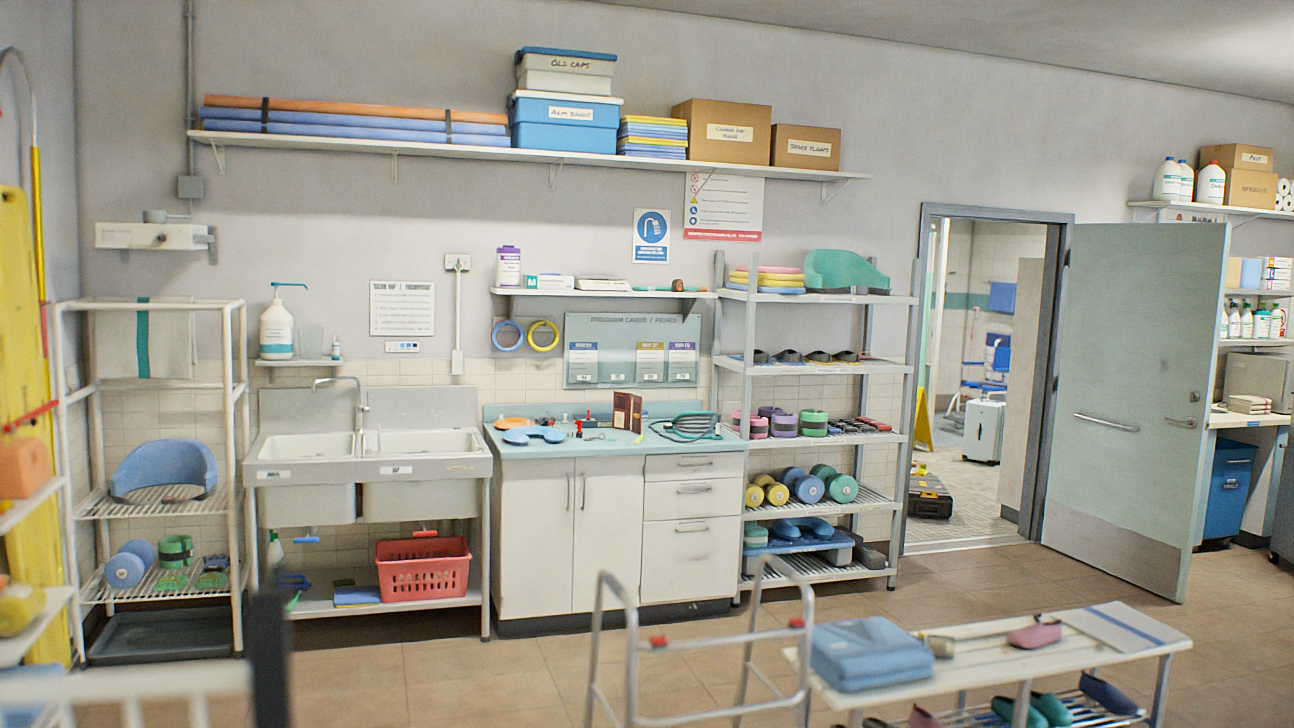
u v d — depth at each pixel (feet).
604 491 12.863
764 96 14.883
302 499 11.769
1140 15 12.914
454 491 12.402
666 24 14.182
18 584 8.113
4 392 8.883
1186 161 18.024
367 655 12.130
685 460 13.194
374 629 12.964
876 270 15.142
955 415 29.892
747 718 10.871
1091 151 17.196
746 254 15.193
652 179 14.483
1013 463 19.379
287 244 12.892
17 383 9.236
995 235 31.603
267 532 13.162
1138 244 15.551
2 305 8.898
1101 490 16.410
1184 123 17.867
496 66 13.455
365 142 11.931
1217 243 14.060
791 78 14.988
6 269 9.023
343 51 12.746
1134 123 17.445
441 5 13.076
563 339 14.404
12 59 9.564
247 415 12.832
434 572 12.492
